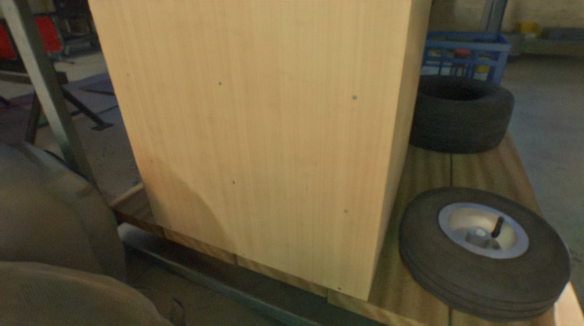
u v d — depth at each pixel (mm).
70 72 2951
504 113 888
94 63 3314
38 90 576
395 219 694
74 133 662
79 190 492
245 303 591
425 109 918
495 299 438
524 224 535
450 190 634
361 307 520
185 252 817
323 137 406
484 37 1360
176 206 636
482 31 3042
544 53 2978
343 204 442
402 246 563
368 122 369
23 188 412
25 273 192
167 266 667
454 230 589
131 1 443
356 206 433
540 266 450
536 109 1653
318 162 428
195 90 467
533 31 2811
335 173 423
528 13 2896
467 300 459
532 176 1075
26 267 207
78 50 4281
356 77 351
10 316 164
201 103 474
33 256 423
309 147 423
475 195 614
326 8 330
